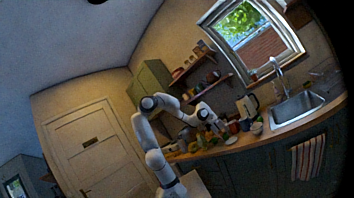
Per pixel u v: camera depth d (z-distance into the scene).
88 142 1.359
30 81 0.900
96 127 1.484
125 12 0.915
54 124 1.197
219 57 0.902
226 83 0.877
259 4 0.294
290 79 0.423
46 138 1.083
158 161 0.621
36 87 1.063
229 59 0.897
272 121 0.474
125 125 1.677
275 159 0.419
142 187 1.492
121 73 1.942
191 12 0.812
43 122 1.108
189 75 1.263
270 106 0.630
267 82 0.632
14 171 1.614
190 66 1.001
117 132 1.590
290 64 0.359
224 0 0.524
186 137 1.253
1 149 1.090
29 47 0.547
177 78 1.178
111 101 1.674
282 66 0.438
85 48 1.138
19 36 0.348
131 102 1.847
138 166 1.571
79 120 1.396
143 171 1.579
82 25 0.797
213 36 0.889
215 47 0.876
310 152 0.165
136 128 0.707
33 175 2.164
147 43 1.471
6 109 0.792
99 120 1.533
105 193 1.259
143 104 0.662
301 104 0.346
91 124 1.462
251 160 0.559
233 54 0.827
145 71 1.356
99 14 0.781
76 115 1.381
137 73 1.470
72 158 1.212
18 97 0.888
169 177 0.686
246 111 0.719
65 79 1.392
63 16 0.549
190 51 1.100
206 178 0.944
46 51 0.767
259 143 0.460
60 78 1.298
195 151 0.960
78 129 1.357
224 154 0.677
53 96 1.269
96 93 1.610
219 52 0.875
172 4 0.877
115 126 1.603
